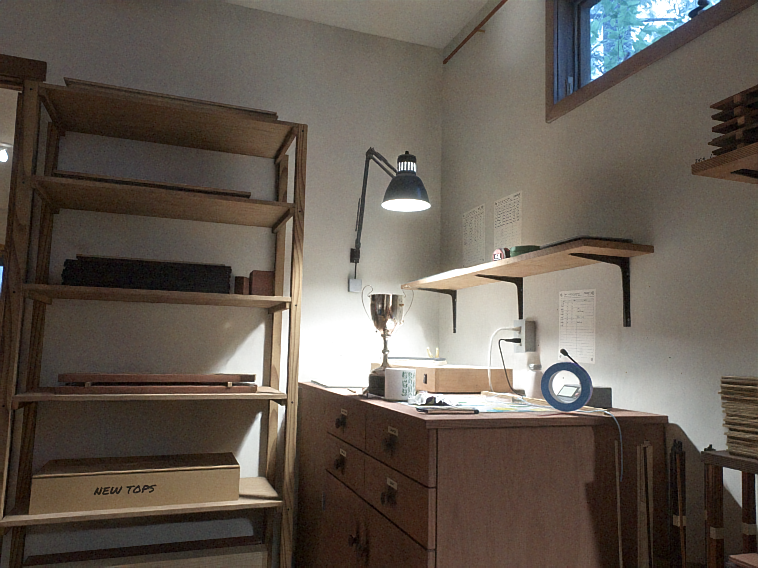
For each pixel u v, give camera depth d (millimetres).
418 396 1560
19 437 2108
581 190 1810
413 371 1656
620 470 1395
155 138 2291
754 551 1129
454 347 2549
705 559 1211
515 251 1837
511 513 1288
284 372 2446
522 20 2186
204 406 2328
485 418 1271
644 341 1537
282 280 2431
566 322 1836
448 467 1247
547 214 1967
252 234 2452
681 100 1471
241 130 2181
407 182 1990
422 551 1239
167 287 1976
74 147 2253
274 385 2382
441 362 2172
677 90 1485
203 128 2172
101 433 2197
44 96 1873
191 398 1928
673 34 1489
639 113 1602
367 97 2686
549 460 1332
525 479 1307
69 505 1828
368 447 1600
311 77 2603
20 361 2130
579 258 1640
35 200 2192
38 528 2104
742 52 1322
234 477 1999
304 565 2214
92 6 2321
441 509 1233
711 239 1366
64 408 2163
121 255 2274
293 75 2575
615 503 1382
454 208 2626
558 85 1954
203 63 2447
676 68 1493
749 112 1013
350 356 2549
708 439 1344
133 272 1946
